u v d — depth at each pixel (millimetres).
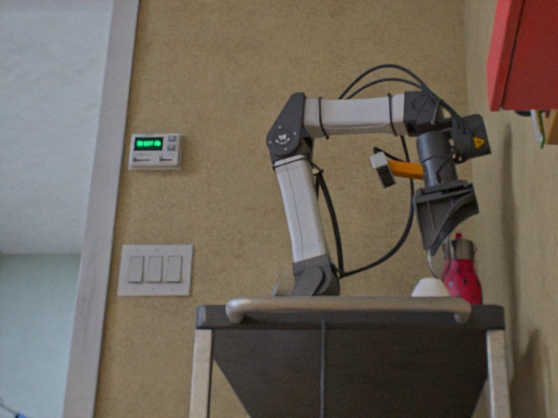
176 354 2275
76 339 2295
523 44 325
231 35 2640
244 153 2484
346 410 1940
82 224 6257
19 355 6462
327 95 2535
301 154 1750
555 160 1262
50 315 6563
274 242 2373
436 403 1862
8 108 4888
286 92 2549
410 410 1925
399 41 2587
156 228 2416
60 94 4747
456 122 1702
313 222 1696
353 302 1372
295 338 1482
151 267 2365
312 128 1786
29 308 6597
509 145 1710
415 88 2522
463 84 2515
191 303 2325
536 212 1423
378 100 1762
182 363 2264
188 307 2321
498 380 1380
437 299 1364
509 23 314
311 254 1661
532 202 1459
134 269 2366
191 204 2435
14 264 6744
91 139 5173
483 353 1531
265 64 2591
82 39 4301
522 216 1565
